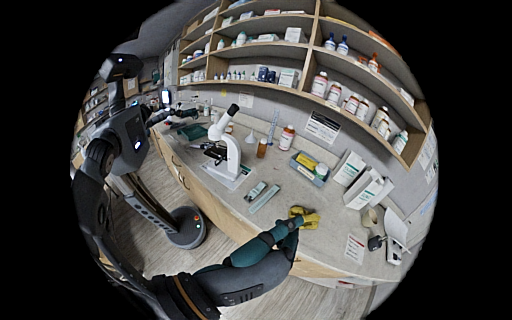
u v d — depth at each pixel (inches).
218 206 18.84
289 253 3.36
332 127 20.21
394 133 9.14
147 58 31.72
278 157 23.55
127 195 10.74
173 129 26.89
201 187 19.43
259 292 2.19
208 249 33.18
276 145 27.61
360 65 5.34
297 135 26.03
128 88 33.94
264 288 2.33
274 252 3.34
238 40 13.22
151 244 25.08
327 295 17.66
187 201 46.66
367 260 6.80
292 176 19.67
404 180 9.28
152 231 29.53
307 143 25.46
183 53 22.43
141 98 59.97
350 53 7.08
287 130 22.68
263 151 20.94
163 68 31.10
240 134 28.96
